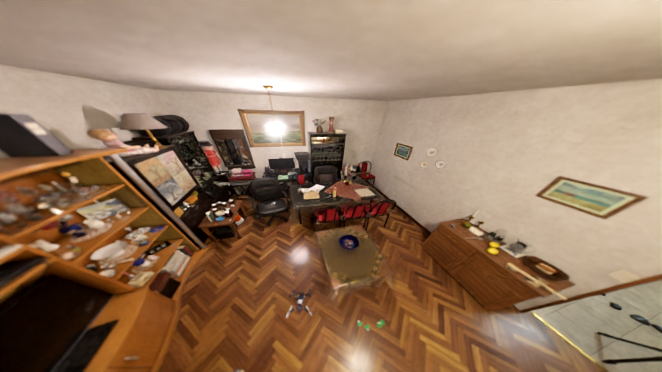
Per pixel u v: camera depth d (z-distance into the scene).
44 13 0.440
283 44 0.602
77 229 1.189
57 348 0.930
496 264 1.543
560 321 1.666
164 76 1.321
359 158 4.213
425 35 0.501
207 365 1.315
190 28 0.500
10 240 0.813
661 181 0.990
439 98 2.282
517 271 1.449
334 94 2.351
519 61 0.712
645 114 1.006
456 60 0.723
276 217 3.143
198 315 1.630
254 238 2.618
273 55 0.728
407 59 0.729
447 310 1.732
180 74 1.220
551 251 1.469
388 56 0.697
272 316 1.639
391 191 3.720
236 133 2.997
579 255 1.324
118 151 1.289
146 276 1.525
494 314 1.709
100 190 1.302
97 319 1.172
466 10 0.375
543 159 1.435
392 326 1.589
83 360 0.975
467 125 1.986
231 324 1.569
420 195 2.888
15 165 0.902
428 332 1.553
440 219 2.558
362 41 0.557
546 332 1.578
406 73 0.986
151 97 2.328
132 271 1.619
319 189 2.829
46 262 0.891
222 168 3.490
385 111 3.503
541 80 1.068
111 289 1.264
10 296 0.975
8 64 1.057
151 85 1.931
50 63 0.997
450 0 0.344
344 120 3.428
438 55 0.668
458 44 0.558
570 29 0.443
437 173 2.489
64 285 1.012
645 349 1.481
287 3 0.369
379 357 1.385
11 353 0.787
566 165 1.321
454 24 0.435
